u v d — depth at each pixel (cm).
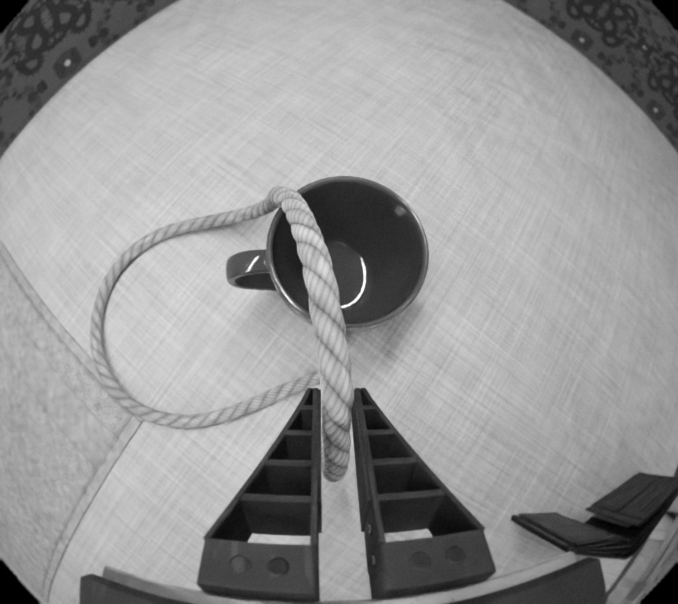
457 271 30.6
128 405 23.4
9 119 26.2
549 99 39.1
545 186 34.5
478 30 41.5
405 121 34.3
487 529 25.1
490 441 27.1
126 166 29.9
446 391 27.8
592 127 39.1
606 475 27.1
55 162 29.2
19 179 28.3
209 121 32.0
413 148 33.4
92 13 26.5
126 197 29.1
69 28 25.0
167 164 30.3
